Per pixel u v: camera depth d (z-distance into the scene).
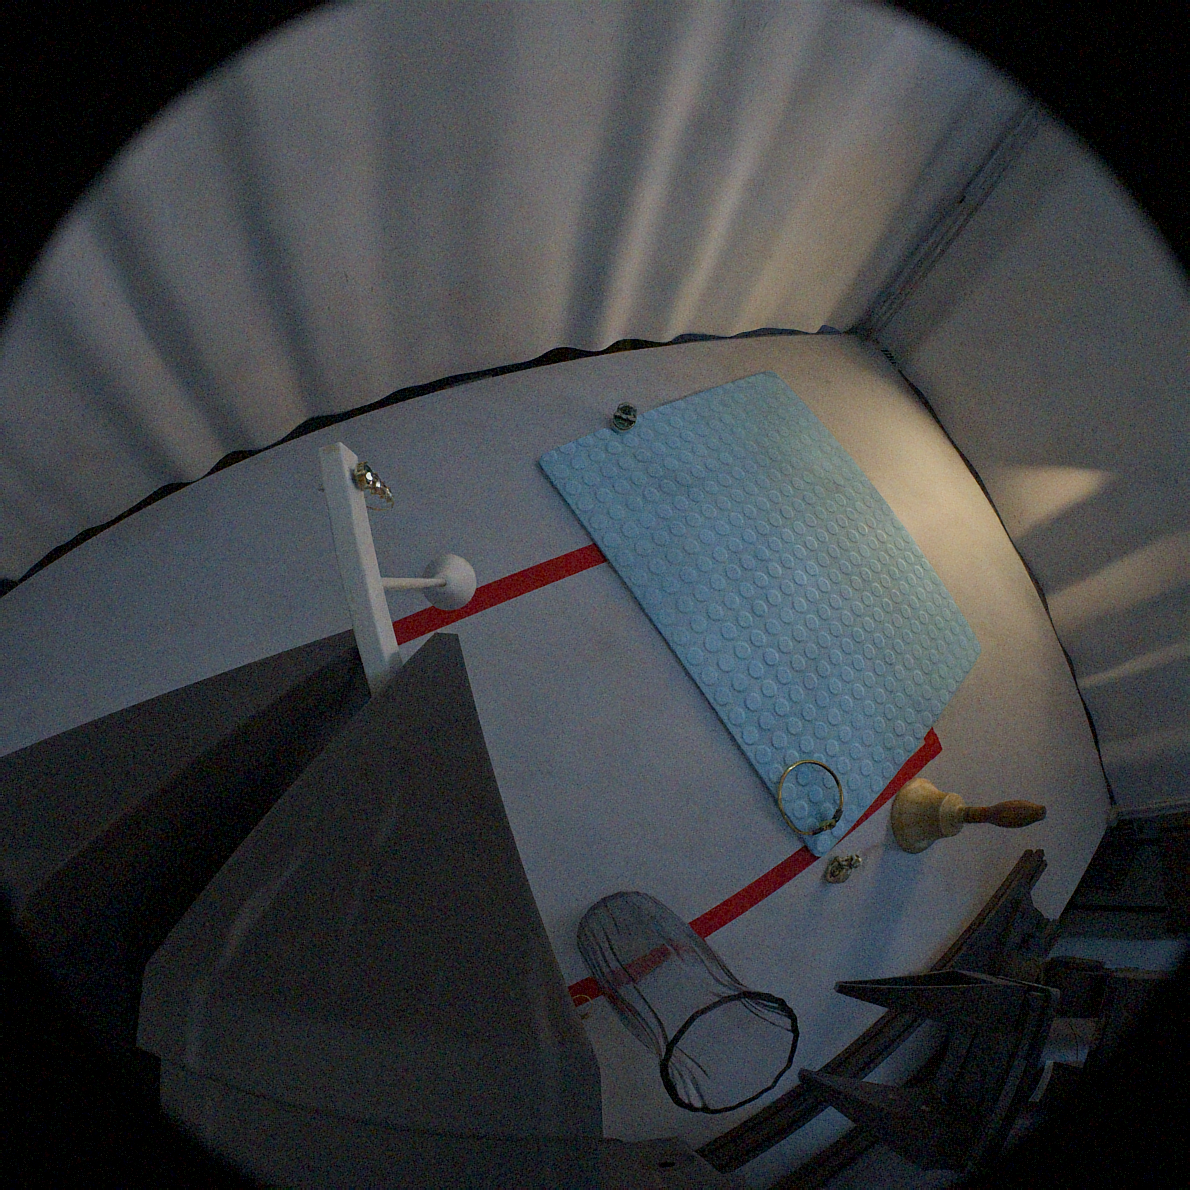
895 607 0.495
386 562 0.398
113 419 0.264
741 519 0.484
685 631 0.430
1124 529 0.430
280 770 0.053
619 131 0.275
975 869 0.414
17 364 0.153
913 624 0.494
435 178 0.259
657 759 0.391
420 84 0.180
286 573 0.374
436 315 0.393
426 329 0.402
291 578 0.374
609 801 0.372
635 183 0.326
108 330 0.196
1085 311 0.358
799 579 0.476
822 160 0.333
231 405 0.338
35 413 0.195
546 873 0.343
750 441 0.526
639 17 0.173
